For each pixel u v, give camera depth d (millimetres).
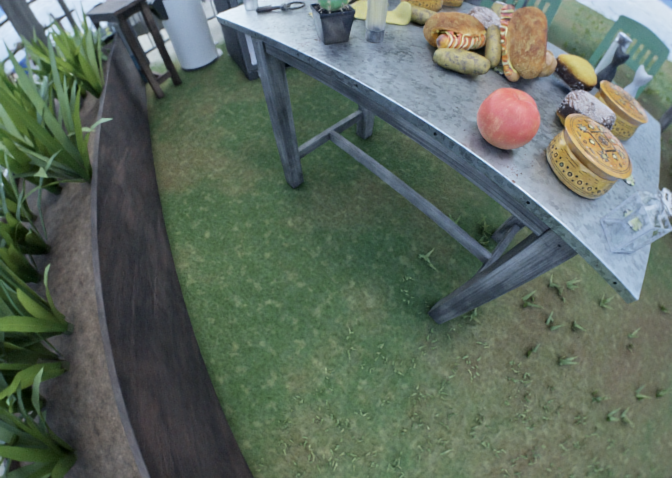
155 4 1188
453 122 361
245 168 1253
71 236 629
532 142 349
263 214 1137
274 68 693
